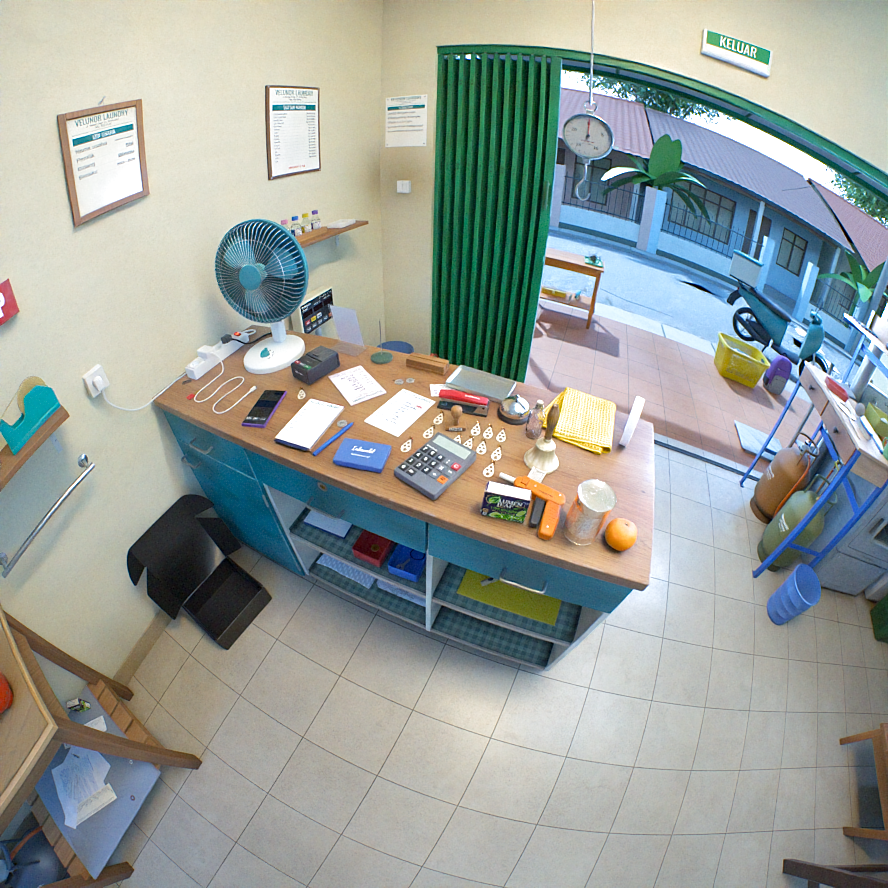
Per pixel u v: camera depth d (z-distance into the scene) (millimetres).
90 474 855
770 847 409
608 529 686
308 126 1141
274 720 1068
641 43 743
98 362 798
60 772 455
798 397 2888
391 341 2448
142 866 414
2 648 366
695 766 832
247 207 1120
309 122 1131
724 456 2141
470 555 824
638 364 2944
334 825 779
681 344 3362
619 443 899
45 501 682
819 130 553
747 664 1117
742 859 423
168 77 495
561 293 3398
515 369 2354
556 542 709
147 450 1082
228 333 1303
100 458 887
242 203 1089
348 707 1146
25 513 605
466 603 1102
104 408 866
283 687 1174
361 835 759
